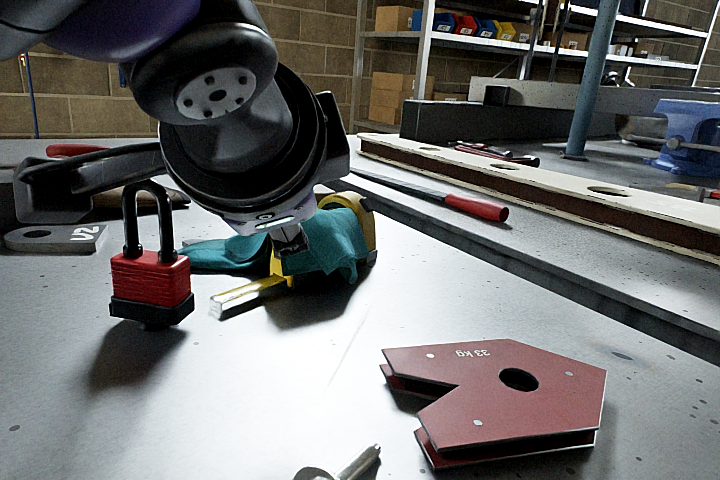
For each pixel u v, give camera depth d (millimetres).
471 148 1272
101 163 211
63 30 95
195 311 418
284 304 442
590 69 1345
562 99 1563
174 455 269
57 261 493
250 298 448
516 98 1607
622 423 324
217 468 263
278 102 174
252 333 392
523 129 1741
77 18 94
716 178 1255
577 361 360
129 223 364
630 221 714
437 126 1498
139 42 101
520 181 849
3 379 320
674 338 529
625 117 1793
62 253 512
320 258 450
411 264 556
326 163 222
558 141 1777
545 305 482
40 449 268
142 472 257
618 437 311
